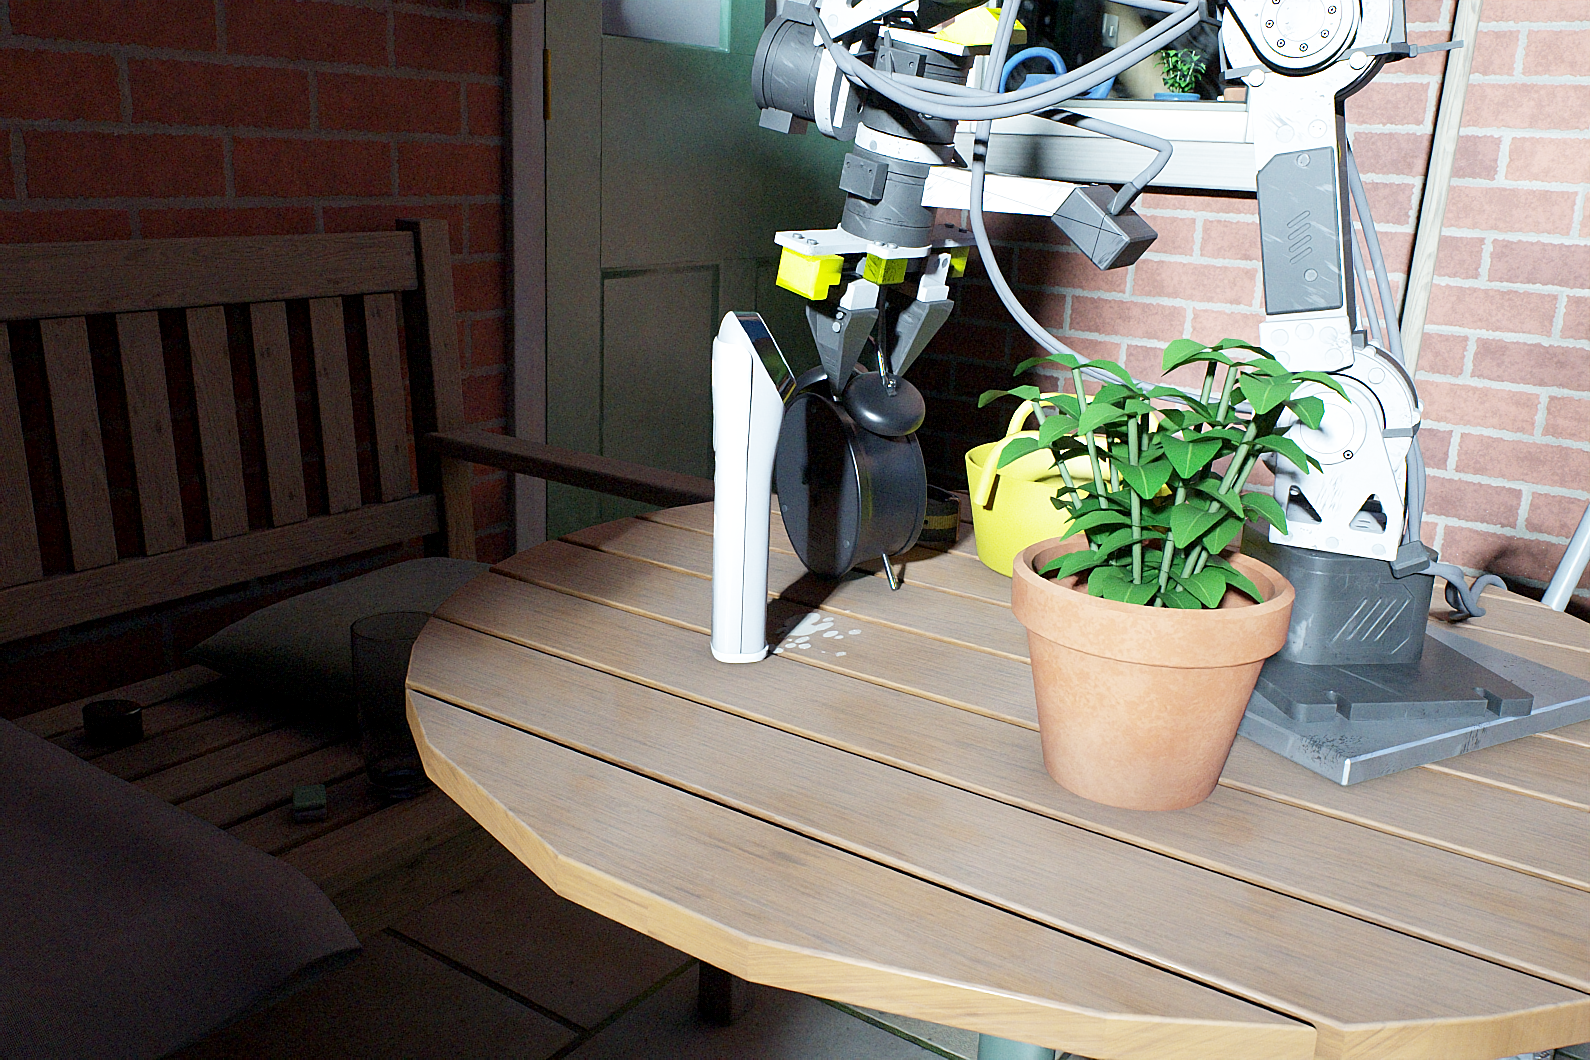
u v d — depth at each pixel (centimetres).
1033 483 87.4
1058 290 253.2
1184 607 58.0
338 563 173.5
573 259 197.8
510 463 163.0
